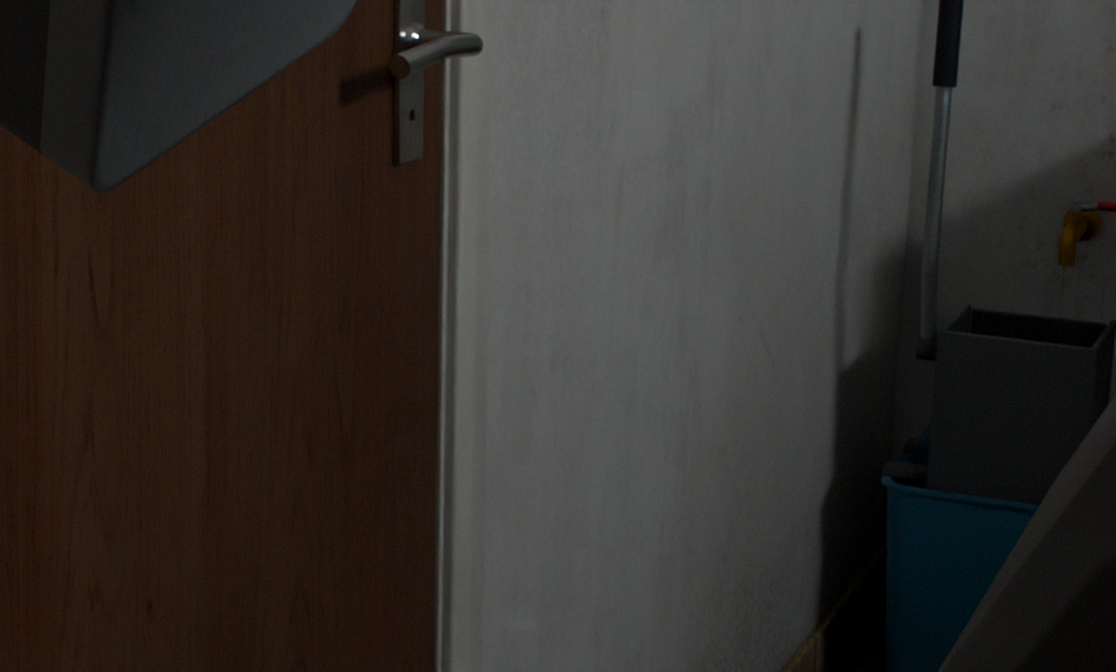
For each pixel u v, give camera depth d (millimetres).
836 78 2669
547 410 1898
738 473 2482
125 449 1276
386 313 1579
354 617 1592
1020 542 91
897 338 3173
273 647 1480
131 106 92
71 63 89
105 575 1272
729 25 2244
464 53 1498
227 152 1342
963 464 2708
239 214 1365
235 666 1433
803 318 2665
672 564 2292
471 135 1645
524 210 1793
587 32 1875
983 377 2672
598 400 2016
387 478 1615
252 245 1385
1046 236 3066
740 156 2337
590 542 2044
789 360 2628
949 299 3143
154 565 1322
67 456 1220
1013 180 3066
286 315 1438
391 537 1635
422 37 1540
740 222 2367
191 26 93
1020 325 2798
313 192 1452
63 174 1183
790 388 2649
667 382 2200
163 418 1311
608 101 1943
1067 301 3076
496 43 1697
